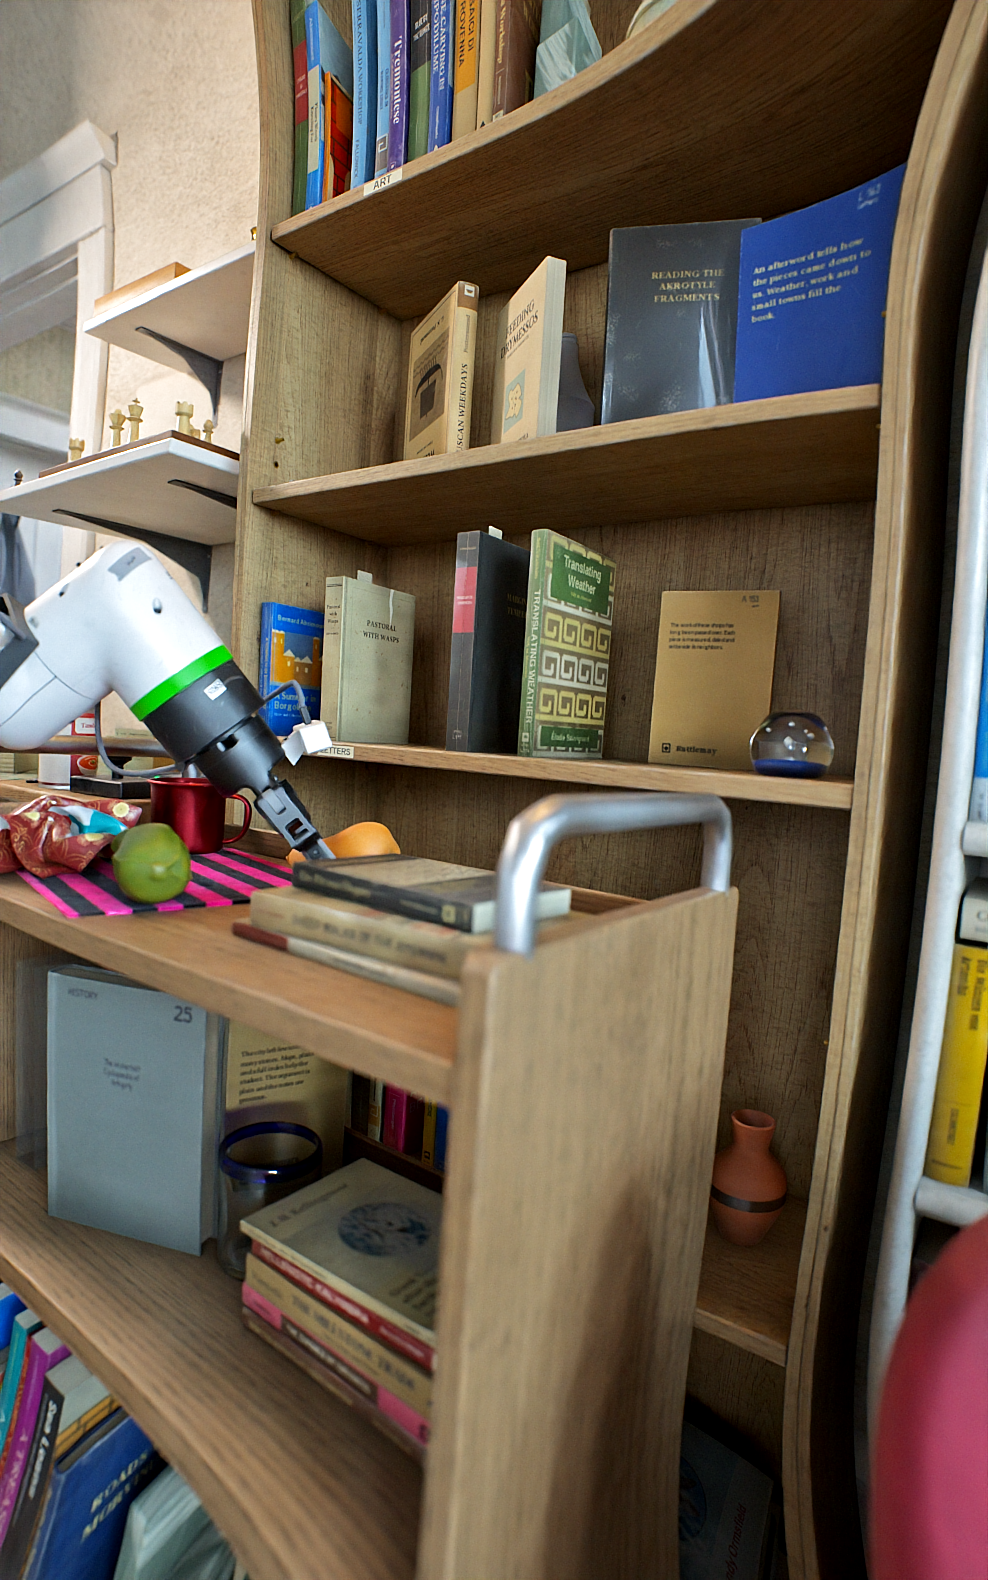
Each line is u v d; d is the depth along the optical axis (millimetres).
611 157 836
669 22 713
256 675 1083
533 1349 432
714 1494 863
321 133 1001
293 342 1078
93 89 1758
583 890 711
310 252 1049
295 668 1101
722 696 871
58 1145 717
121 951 548
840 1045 645
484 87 853
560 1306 453
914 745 755
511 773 823
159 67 1626
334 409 1150
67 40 1785
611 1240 502
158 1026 687
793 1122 932
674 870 1008
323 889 582
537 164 854
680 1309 630
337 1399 544
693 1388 1006
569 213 936
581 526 1060
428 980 478
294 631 1094
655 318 819
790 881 929
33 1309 635
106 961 559
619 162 843
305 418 1109
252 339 1034
